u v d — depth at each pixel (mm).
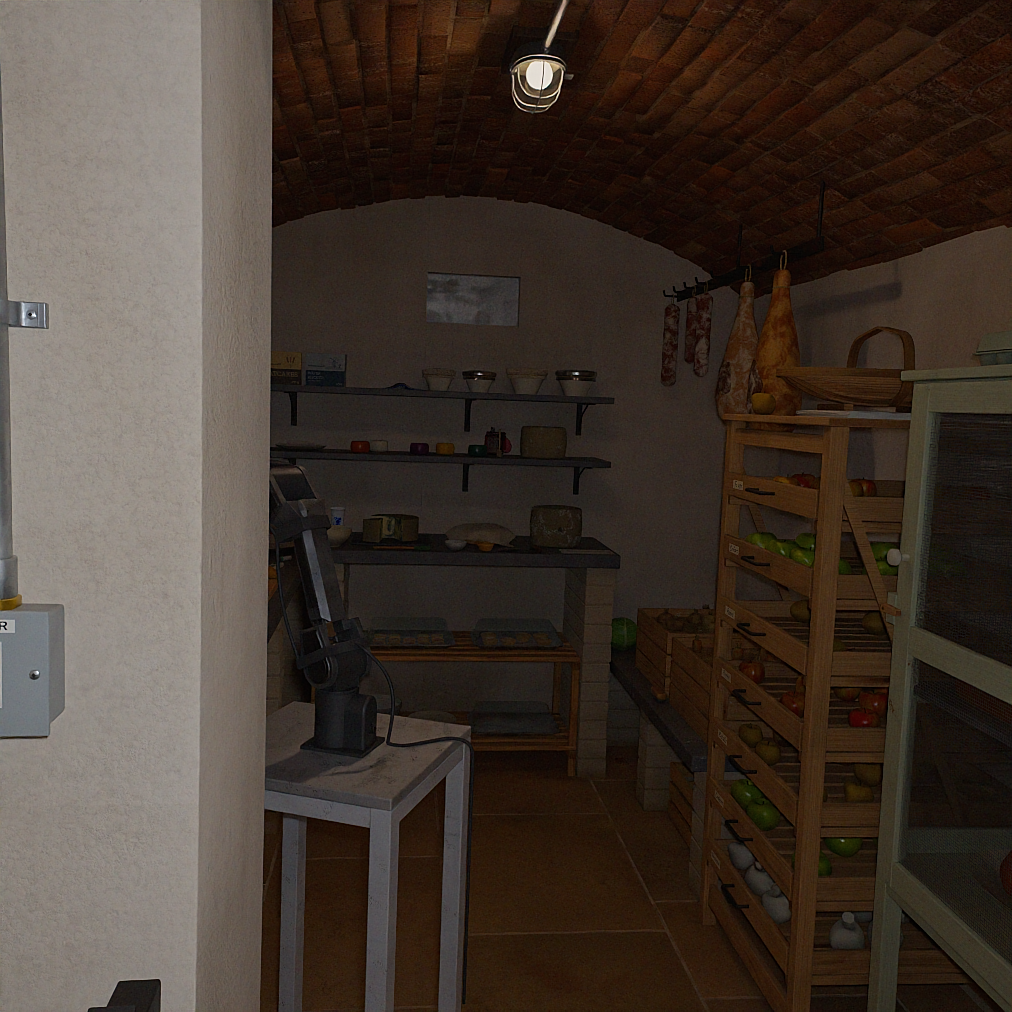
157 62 597
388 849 1241
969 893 1669
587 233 3948
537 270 3942
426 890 2830
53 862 642
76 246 603
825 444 1997
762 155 2693
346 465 3941
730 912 2541
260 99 850
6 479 594
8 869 640
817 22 1903
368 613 4016
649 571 4132
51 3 587
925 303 2695
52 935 647
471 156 3241
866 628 2424
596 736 3711
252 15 798
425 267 3891
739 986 2427
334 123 2697
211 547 665
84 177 599
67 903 646
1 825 636
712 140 2711
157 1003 648
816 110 2301
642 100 2525
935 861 1959
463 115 2790
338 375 3739
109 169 600
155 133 601
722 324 4052
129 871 649
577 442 4037
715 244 3651
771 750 2406
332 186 3453
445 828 1519
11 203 596
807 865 2072
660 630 3343
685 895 2861
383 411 3934
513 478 4023
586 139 2943
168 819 648
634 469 4077
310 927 2615
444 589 4041
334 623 1435
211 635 675
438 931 2616
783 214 3031
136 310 611
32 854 640
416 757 1381
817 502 2026
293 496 1461
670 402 4063
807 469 3418
